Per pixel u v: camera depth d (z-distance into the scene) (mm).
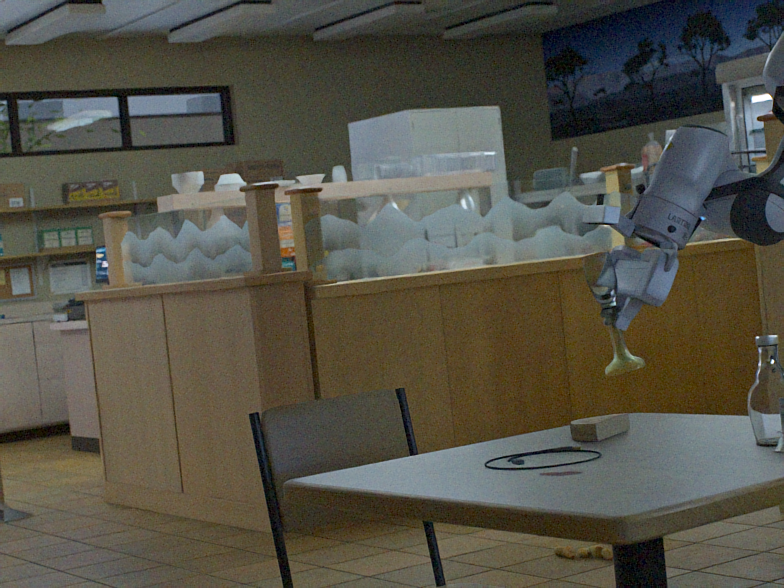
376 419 2992
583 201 11221
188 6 11285
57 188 12048
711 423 2563
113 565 6026
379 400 3006
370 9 12251
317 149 13344
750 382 7889
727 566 4912
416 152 10979
